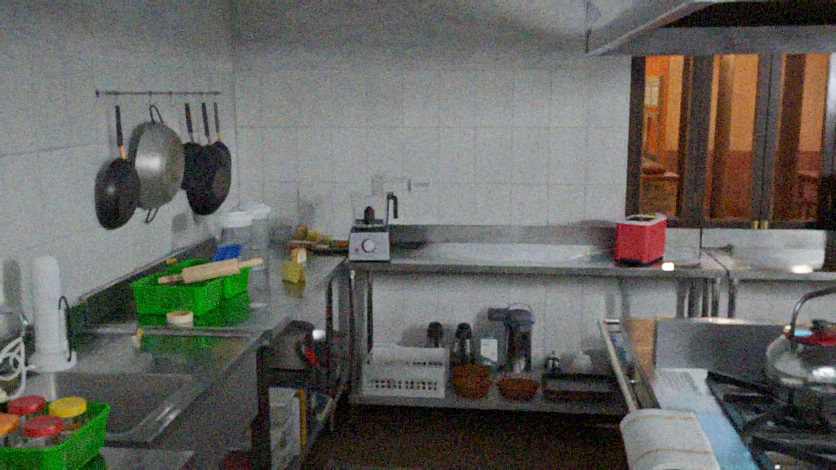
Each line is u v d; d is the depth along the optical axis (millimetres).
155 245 3660
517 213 4586
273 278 3739
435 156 4585
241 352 2673
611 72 4401
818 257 4179
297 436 3517
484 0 4417
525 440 4177
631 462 1955
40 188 2769
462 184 4594
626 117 4431
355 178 4659
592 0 4354
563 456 3996
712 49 2962
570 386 4270
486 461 3942
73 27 2967
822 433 2007
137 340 2752
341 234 4723
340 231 4721
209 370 2538
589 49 2900
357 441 4172
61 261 2905
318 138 4644
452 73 4497
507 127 4515
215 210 4187
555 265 4001
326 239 4506
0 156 2558
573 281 4615
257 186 4733
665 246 4486
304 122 4638
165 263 3665
